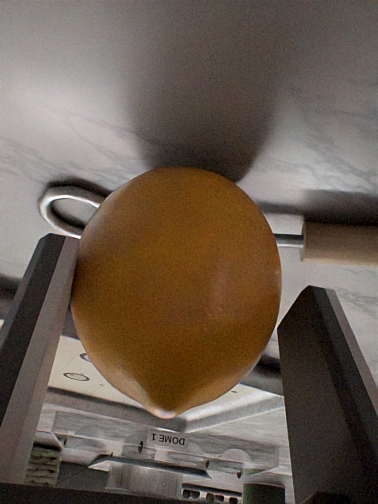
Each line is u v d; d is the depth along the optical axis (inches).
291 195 5.97
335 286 7.88
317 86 4.51
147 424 17.44
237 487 42.12
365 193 5.76
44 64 4.69
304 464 3.87
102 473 42.07
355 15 3.87
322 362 3.92
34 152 5.88
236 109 4.88
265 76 4.49
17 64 4.74
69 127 5.42
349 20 3.91
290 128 5.01
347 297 8.16
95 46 4.44
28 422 2.92
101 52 4.49
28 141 5.71
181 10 4.02
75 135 5.52
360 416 3.38
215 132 5.20
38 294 3.47
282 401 12.71
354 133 4.96
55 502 1.98
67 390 16.45
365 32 3.99
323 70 4.35
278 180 5.75
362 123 4.83
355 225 6.13
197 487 45.01
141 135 5.38
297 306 4.63
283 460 25.06
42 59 4.65
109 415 16.96
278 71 4.42
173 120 5.12
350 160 5.31
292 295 8.36
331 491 3.41
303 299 4.53
